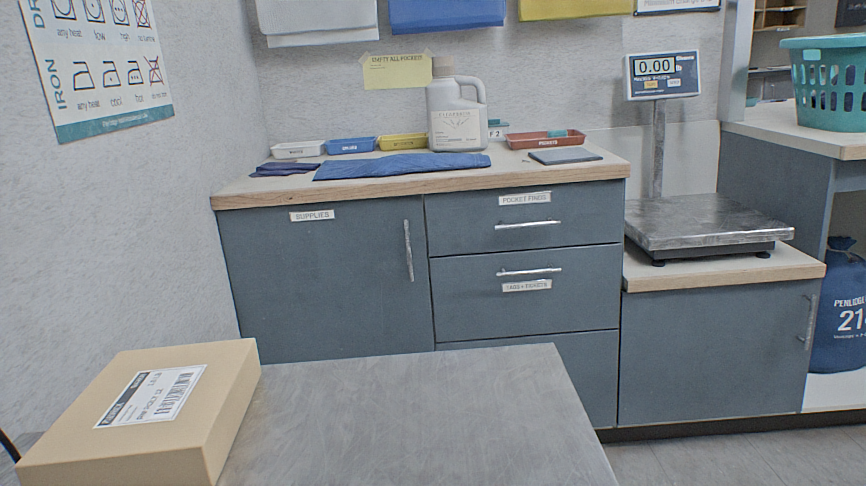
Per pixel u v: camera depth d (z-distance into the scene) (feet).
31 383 2.497
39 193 2.643
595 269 4.982
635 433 5.832
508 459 1.683
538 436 1.772
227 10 5.459
